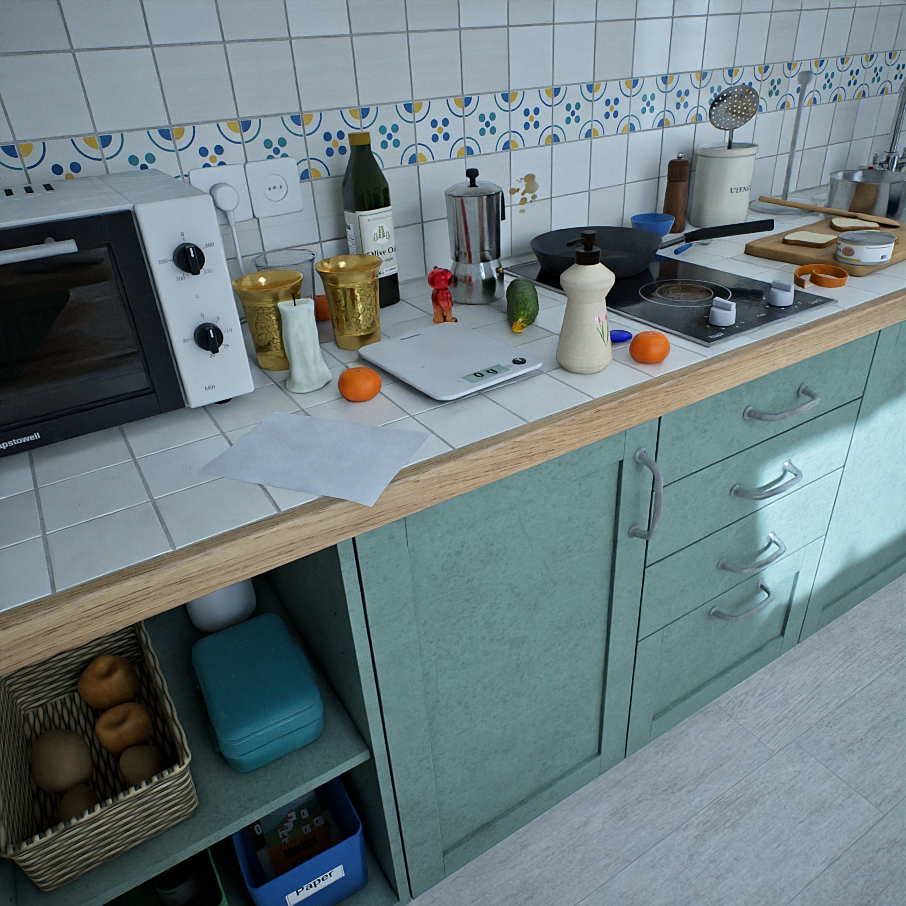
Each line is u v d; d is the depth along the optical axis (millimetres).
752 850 1255
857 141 1851
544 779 1179
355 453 764
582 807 1343
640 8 1339
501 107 1270
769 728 1470
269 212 1121
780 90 1625
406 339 1005
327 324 1134
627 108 1417
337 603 815
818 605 1477
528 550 912
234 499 699
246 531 649
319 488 706
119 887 784
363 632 806
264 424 837
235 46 1010
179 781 805
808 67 1642
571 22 1278
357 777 1065
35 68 902
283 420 843
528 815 1184
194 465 763
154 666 926
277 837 1171
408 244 1283
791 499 1221
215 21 985
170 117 1004
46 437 770
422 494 732
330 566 787
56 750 872
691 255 1358
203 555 625
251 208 1105
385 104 1160
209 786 881
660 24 1377
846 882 1199
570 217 1453
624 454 924
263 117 1070
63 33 903
